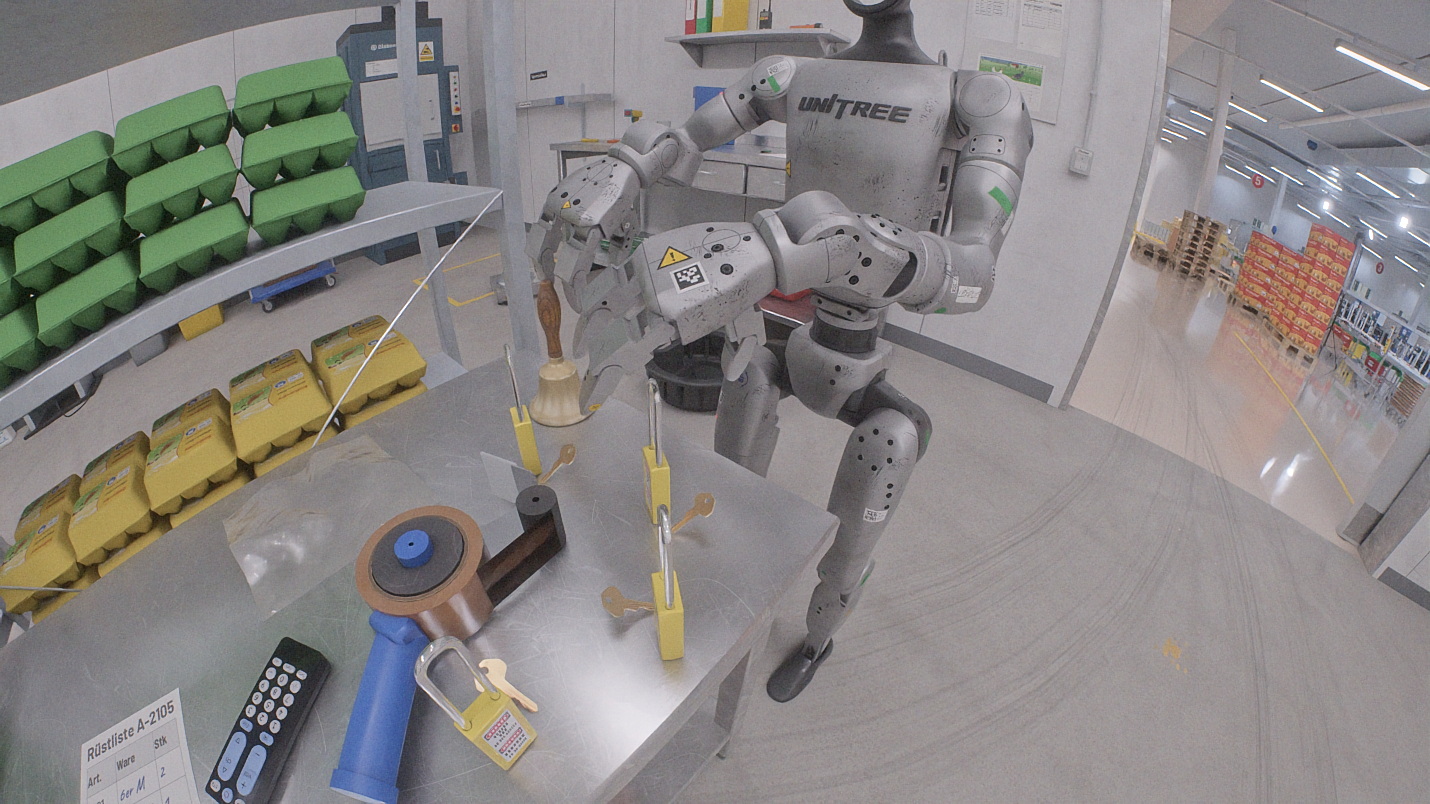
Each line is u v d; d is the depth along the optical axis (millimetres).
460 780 218
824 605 802
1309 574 939
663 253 296
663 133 438
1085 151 1409
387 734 205
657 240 307
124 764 115
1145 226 12074
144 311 269
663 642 291
